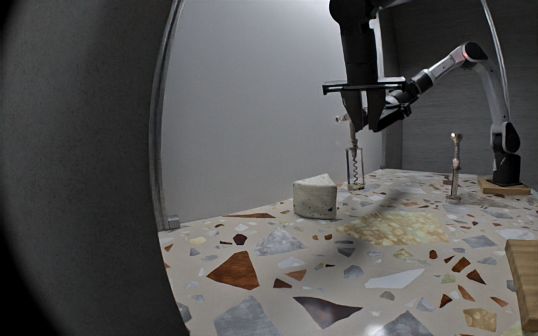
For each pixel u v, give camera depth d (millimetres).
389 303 120
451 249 183
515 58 921
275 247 227
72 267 121
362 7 226
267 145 398
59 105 152
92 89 210
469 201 336
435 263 164
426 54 1491
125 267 223
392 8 1696
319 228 290
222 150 322
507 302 67
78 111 188
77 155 185
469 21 1172
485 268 125
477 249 164
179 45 255
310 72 503
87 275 144
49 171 129
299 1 471
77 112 186
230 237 240
